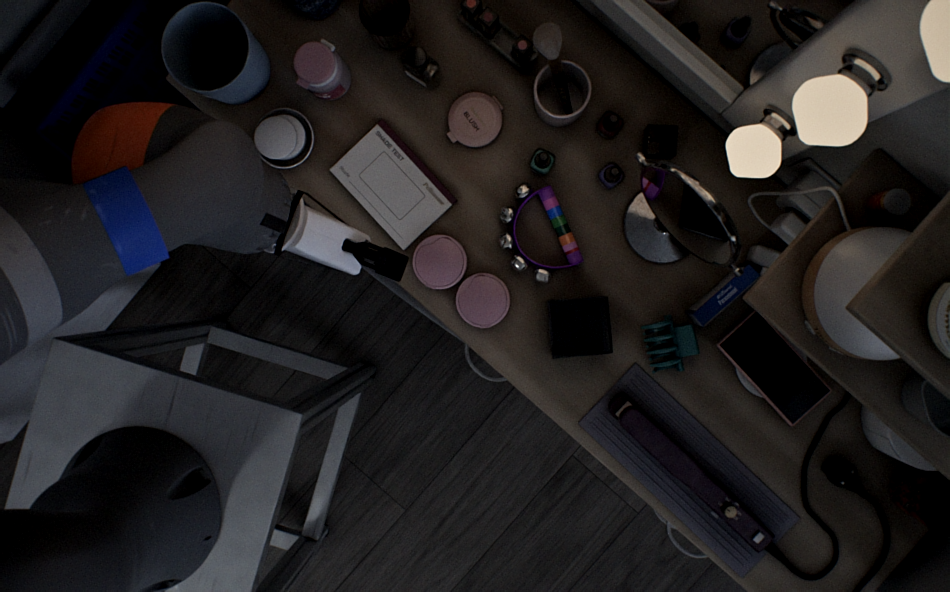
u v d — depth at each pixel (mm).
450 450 2125
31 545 986
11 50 2033
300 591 2149
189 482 1372
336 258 1063
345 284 2122
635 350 1344
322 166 1352
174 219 848
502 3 1335
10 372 1779
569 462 2116
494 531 2128
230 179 884
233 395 1386
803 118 746
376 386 2127
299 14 1346
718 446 1341
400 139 1335
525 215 1343
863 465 1337
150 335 1668
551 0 1332
